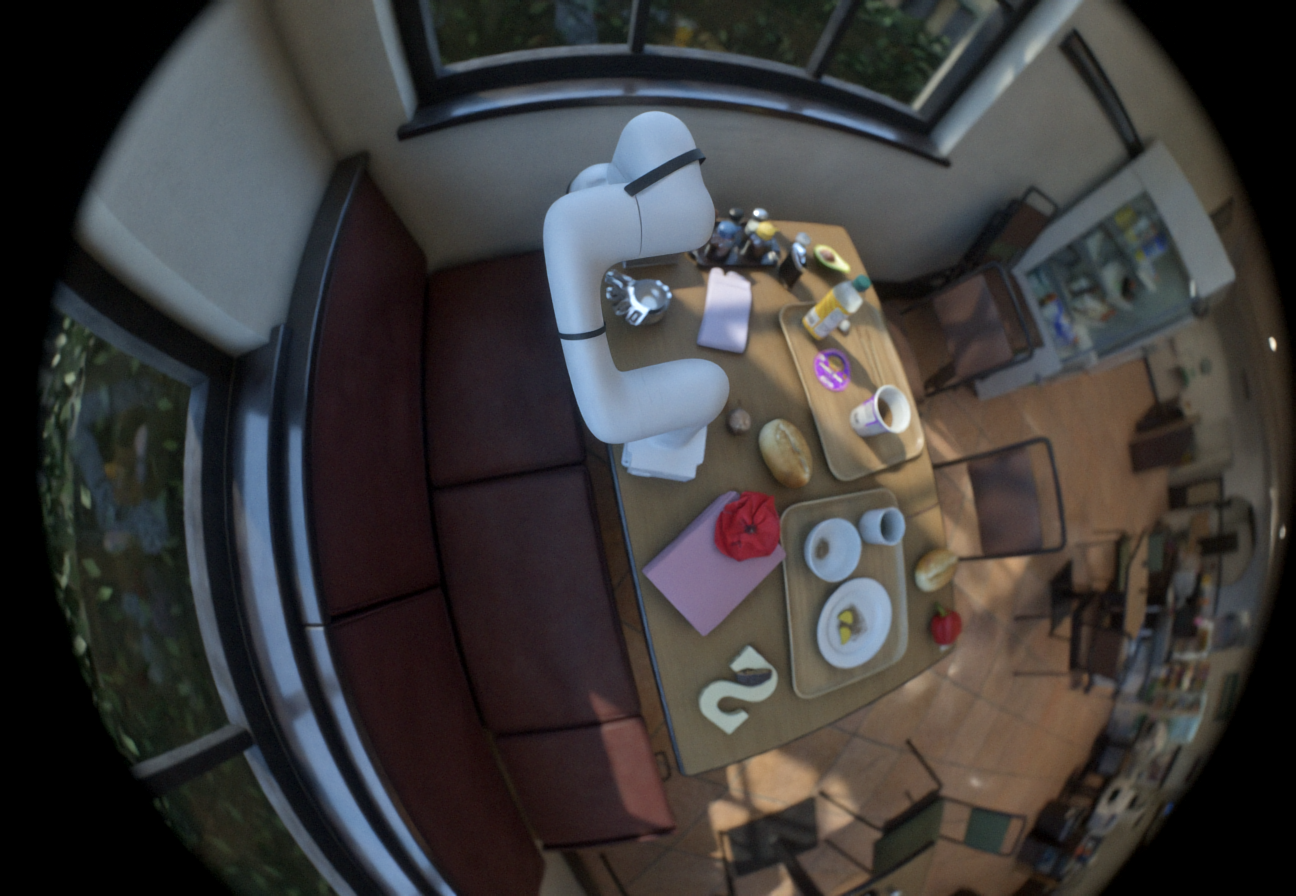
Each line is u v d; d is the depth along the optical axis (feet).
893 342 2.721
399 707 1.454
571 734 2.541
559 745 2.481
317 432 1.431
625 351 2.313
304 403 1.292
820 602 2.162
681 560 1.909
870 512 2.225
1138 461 7.360
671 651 1.978
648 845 3.377
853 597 2.178
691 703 1.922
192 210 0.479
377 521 1.828
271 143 0.853
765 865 3.373
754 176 3.008
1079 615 3.800
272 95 0.662
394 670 1.551
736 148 2.642
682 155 0.989
